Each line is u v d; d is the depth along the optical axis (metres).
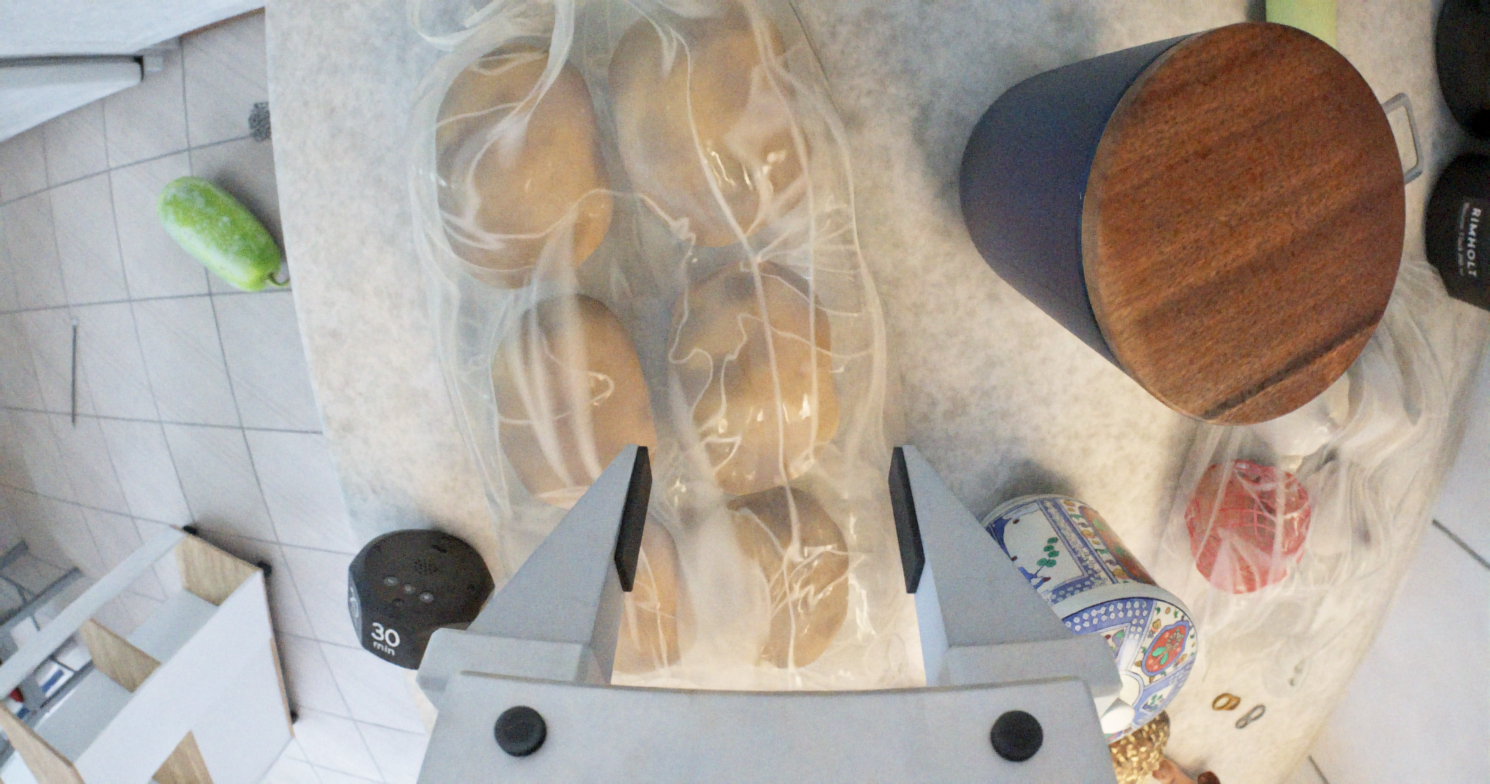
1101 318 0.119
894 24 0.213
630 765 0.065
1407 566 0.281
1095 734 0.065
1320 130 0.099
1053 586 0.205
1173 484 0.271
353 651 1.571
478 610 0.266
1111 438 0.264
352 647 1.568
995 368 0.256
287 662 1.625
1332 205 0.104
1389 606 0.291
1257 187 0.105
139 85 1.049
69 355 1.309
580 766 0.064
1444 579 0.250
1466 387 0.242
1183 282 0.112
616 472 0.137
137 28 0.751
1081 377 0.256
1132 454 0.267
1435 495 0.264
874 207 0.237
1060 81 0.148
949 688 0.072
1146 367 0.119
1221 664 0.311
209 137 1.094
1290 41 0.094
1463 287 0.201
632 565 0.127
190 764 1.198
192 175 1.126
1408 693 0.260
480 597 0.271
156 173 1.123
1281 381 0.118
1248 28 0.094
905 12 0.212
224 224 1.040
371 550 0.265
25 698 1.311
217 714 1.272
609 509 0.128
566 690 0.072
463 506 0.294
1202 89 0.099
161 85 1.051
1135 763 0.290
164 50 1.023
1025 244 0.153
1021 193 0.150
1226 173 0.104
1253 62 0.096
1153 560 0.286
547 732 0.067
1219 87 0.099
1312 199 0.104
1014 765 0.063
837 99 0.224
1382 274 0.107
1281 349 0.115
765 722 0.069
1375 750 0.274
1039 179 0.138
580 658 0.096
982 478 0.274
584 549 0.118
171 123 1.083
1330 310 0.111
